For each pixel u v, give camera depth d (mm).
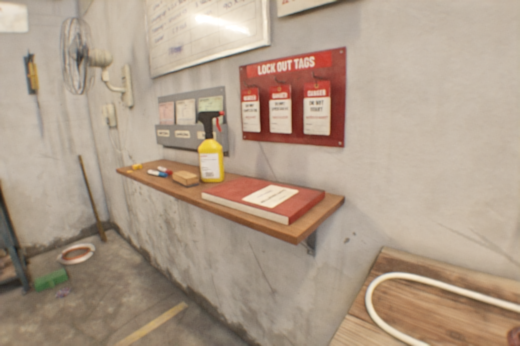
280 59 693
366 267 655
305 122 655
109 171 2125
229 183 752
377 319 372
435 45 438
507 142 389
